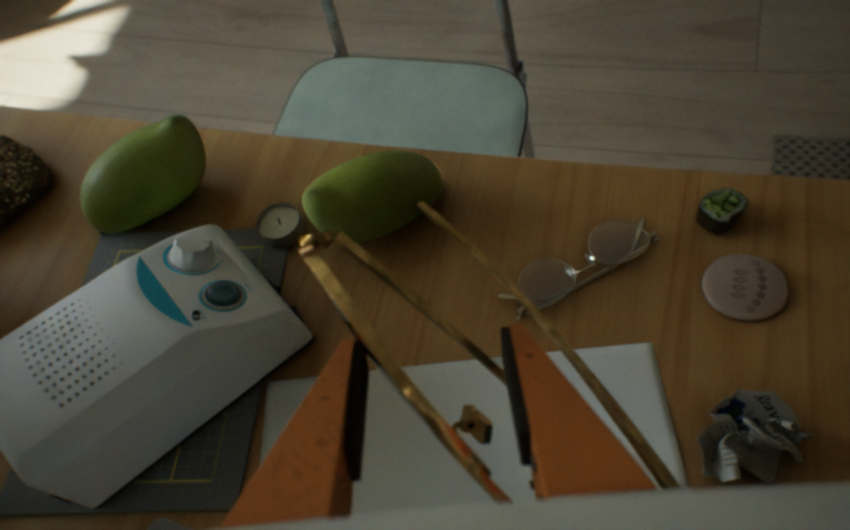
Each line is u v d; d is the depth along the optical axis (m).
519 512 0.083
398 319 0.565
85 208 0.615
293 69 1.829
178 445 0.528
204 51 1.908
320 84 1.117
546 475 0.116
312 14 1.925
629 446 0.489
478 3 1.853
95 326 0.485
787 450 0.476
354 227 0.548
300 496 0.118
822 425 0.481
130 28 1.993
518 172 0.623
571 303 0.551
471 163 0.636
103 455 0.480
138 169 0.598
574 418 0.128
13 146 0.687
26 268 0.646
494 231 0.595
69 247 0.651
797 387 0.495
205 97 1.820
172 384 0.480
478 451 0.502
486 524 0.082
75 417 0.461
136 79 1.887
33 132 0.733
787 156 1.470
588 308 0.546
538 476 0.124
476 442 0.505
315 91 1.113
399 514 0.084
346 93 1.103
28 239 0.663
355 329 0.136
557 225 0.589
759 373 0.503
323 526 0.084
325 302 0.584
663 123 1.568
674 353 0.519
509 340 0.152
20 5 2.097
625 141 1.558
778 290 0.527
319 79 1.121
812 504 0.081
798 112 1.529
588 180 0.608
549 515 0.082
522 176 0.620
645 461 0.174
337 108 1.092
